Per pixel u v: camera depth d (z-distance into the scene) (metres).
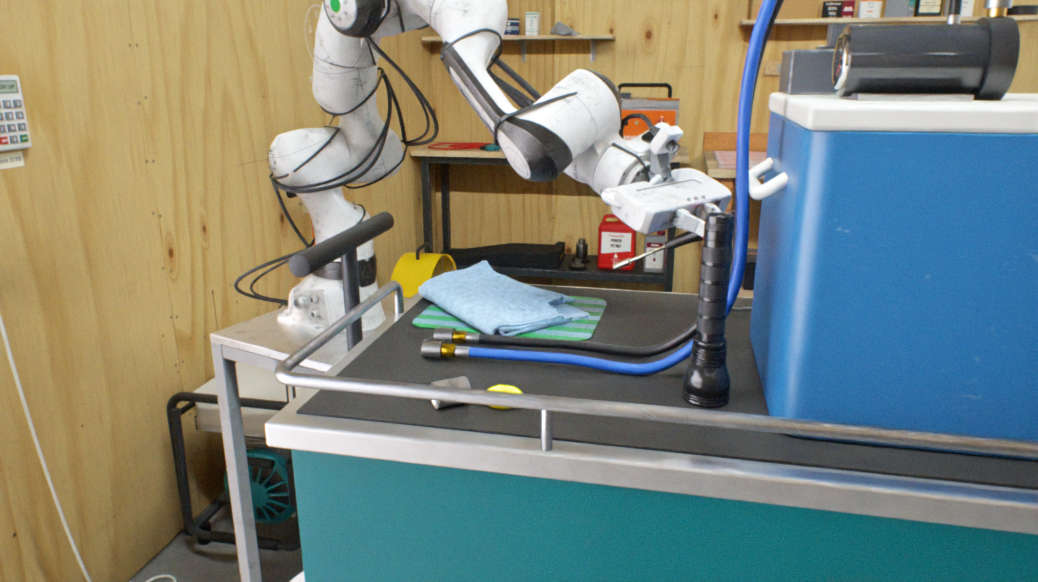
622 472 0.765
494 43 1.074
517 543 0.842
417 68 3.919
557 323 1.146
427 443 0.807
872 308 0.742
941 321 0.732
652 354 1.010
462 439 0.809
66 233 1.708
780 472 0.742
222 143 2.274
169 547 2.132
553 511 0.820
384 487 0.860
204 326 2.240
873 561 0.755
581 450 0.785
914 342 0.743
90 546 1.838
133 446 1.968
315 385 0.819
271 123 2.542
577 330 1.123
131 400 1.950
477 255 3.997
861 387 0.767
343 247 1.051
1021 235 0.694
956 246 0.709
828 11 3.518
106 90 1.801
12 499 1.607
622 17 3.857
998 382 0.736
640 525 0.801
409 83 1.231
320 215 1.370
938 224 0.707
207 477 2.300
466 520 0.848
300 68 2.714
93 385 1.817
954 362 0.740
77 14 1.702
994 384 0.738
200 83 2.153
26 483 1.640
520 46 3.919
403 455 0.818
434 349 1.007
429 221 3.962
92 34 1.748
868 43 0.762
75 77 1.707
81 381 1.778
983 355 0.732
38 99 1.612
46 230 1.653
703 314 0.855
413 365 0.999
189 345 2.175
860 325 0.750
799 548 0.769
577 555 0.829
